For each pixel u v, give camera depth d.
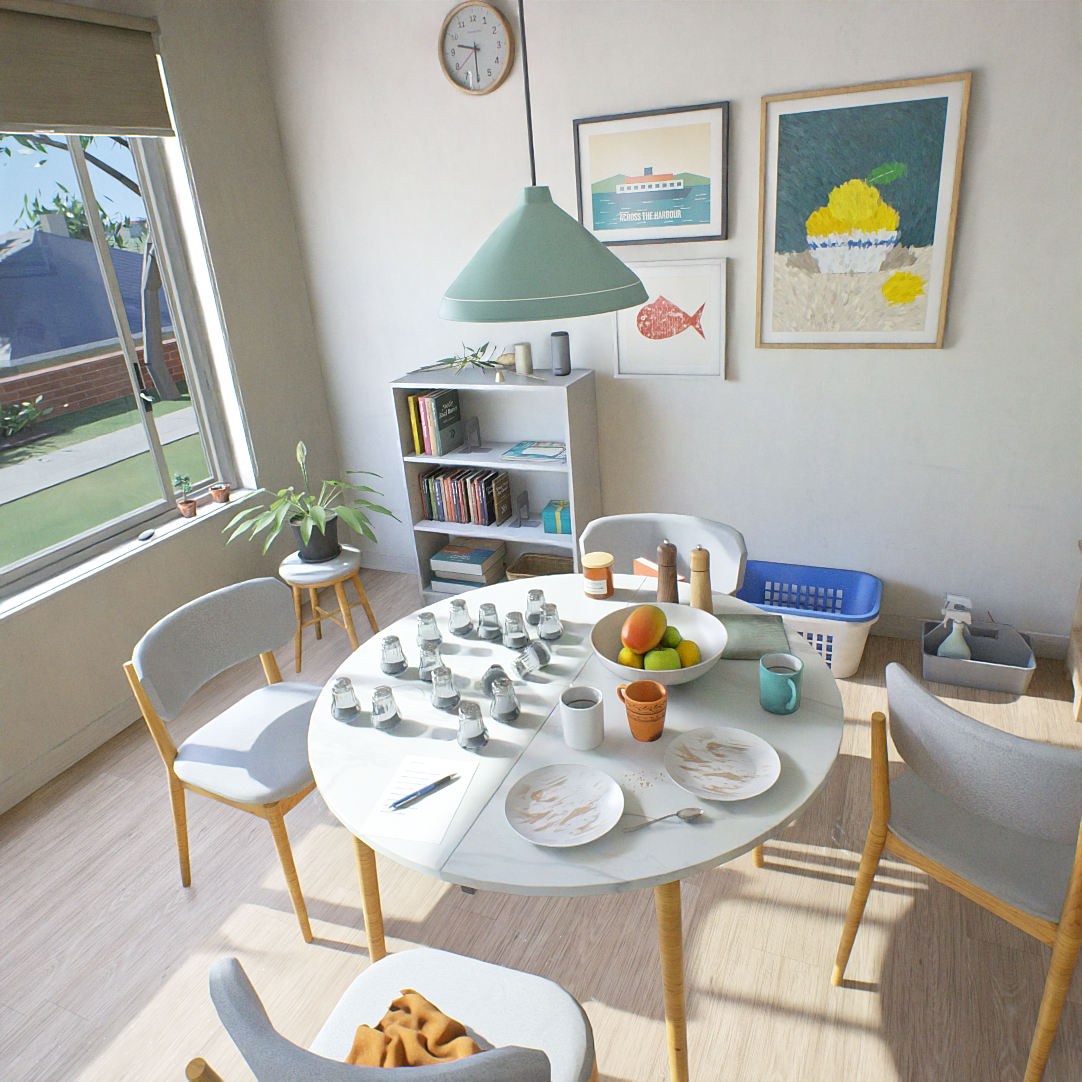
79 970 2.059
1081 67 2.338
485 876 1.266
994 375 2.734
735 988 1.877
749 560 3.299
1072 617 2.930
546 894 1.246
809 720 1.564
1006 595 2.994
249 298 3.424
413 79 3.151
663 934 1.369
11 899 2.298
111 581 2.950
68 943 2.140
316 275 3.681
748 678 1.711
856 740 2.659
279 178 3.514
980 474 2.871
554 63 2.919
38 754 2.754
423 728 1.636
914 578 3.109
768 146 2.721
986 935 1.953
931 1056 1.697
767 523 3.264
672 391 3.213
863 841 2.257
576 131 2.946
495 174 3.165
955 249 2.639
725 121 2.737
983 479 2.873
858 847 2.239
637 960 1.965
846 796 2.425
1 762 2.639
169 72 2.965
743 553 2.286
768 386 3.053
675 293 3.035
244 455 3.521
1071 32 2.317
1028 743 1.380
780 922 2.034
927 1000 1.812
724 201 2.834
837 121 2.613
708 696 1.663
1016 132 2.457
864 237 2.709
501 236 1.335
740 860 2.229
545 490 3.586
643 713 1.504
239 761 2.032
